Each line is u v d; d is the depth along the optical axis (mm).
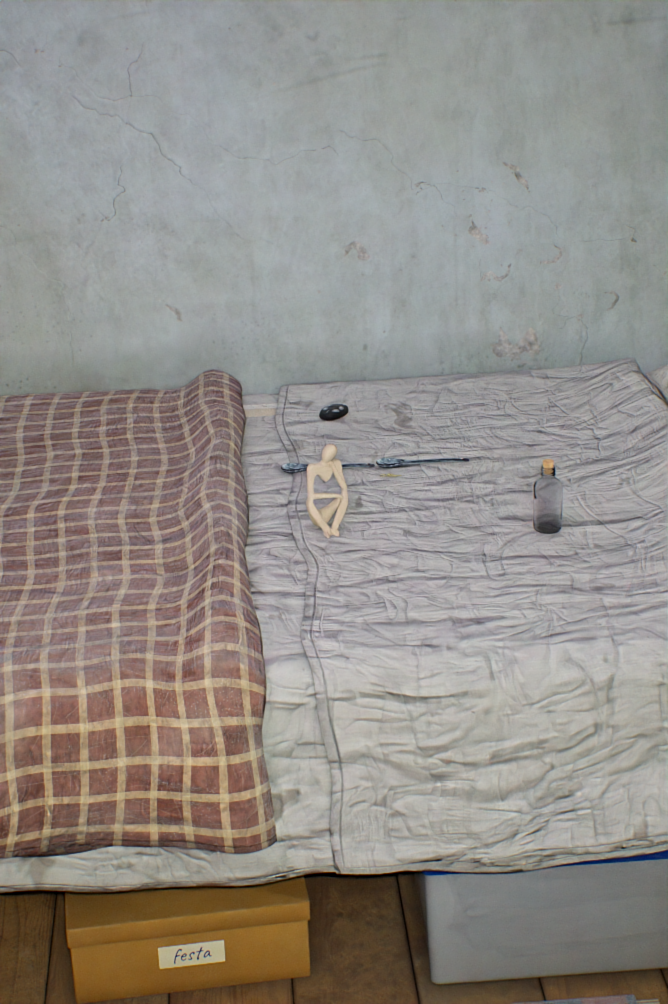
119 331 3182
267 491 2730
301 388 3106
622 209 3157
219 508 2536
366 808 2306
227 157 3075
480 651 2264
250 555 2532
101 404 3056
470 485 2720
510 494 2685
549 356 3255
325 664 2253
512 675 2252
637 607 2330
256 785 2226
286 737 2276
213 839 2219
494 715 2263
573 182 3133
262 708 2220
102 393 3110
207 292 3165
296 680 2250
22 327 3166
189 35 2993
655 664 2259
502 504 2654
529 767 2292
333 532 2576
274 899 2555
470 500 2671
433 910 2729
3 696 2203
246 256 3145
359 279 3175
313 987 2579
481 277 3188
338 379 3244
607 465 2732
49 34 2975
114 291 3153
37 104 3018
